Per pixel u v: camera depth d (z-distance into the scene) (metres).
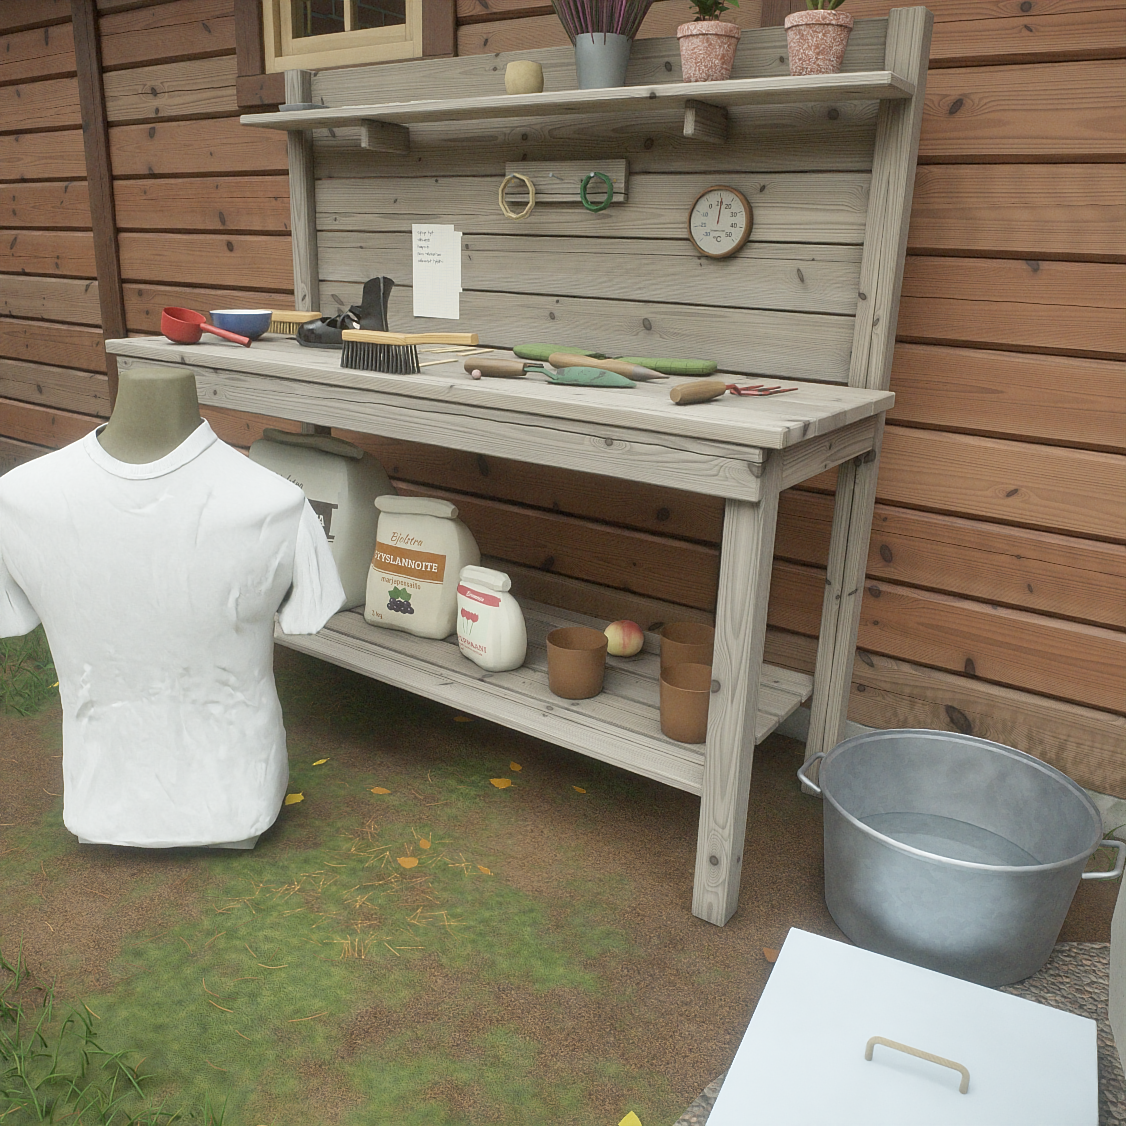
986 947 1.454
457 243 2.238
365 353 1.764
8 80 3.418
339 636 2.133
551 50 1.988
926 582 2.002
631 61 1.897
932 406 1.913
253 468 1.650
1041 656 1.907
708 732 1.539
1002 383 1.831
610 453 1.490
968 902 1.425
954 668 2.010
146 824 1.686
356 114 2.097
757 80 1.602
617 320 2.051
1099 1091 1.305
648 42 1.868
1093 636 1.844
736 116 1.806
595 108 1.862
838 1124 1.189
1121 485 1.757
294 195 2.451
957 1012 1.374
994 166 1.760
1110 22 1.601
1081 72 1.642
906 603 2.036
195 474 1.578
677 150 1.887
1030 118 1.701
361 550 2.249
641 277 1.996
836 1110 1.209
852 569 1.856
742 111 1.798
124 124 3.126
